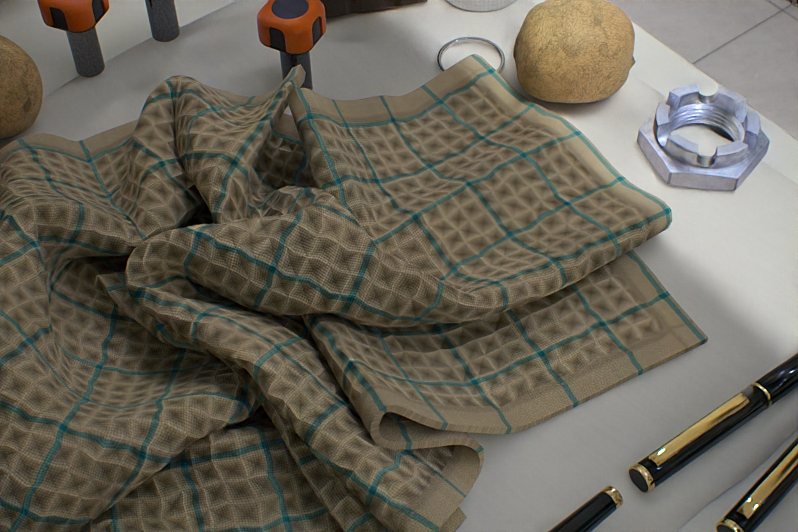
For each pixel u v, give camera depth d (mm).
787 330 482
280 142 543
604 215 503
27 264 446
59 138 539
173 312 445
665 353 472
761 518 425
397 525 405
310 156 499
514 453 450
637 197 512
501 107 555
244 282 448
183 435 426
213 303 464
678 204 523
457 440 435
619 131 550
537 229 502
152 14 577
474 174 516
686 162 521
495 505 437
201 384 446
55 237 466
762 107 1920
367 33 592
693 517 436
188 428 426
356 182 500
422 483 418
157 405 434
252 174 520
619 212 503
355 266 443
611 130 550
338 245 444
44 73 582
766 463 448
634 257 502
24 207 458
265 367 428
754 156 526
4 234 451
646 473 433
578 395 460
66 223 465
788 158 540
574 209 508
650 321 482
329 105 522
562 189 515
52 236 465
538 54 531
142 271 453
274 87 571
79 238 470
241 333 436
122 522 429
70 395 431
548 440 452
